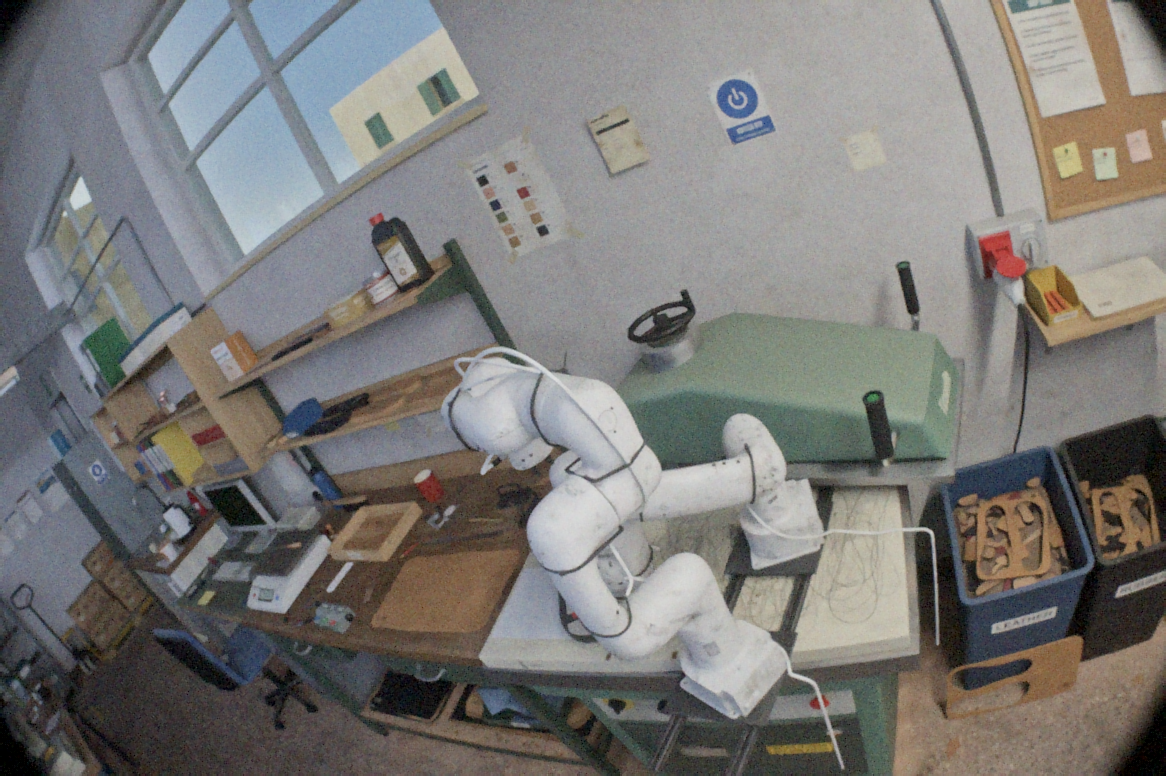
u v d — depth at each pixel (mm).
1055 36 835
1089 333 975
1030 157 1032
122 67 1832
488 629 1398
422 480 2136
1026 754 1050
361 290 1690
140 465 3144
